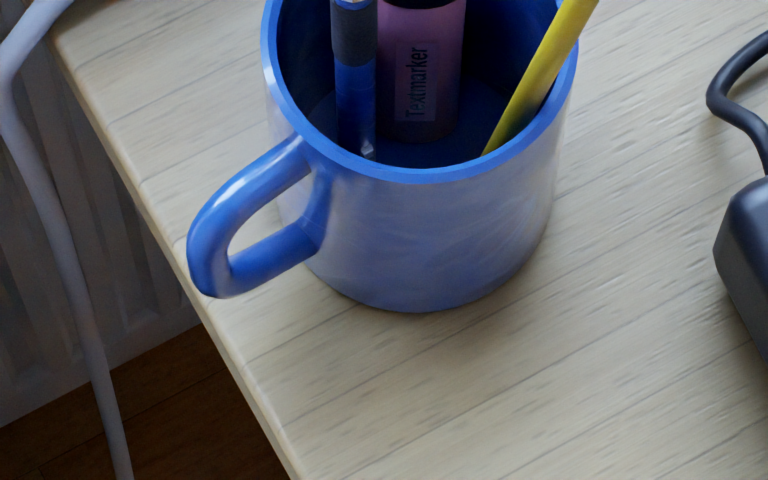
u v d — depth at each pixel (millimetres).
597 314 617
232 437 1357
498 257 595
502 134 565
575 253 625
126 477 1029
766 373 611
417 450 601
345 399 607
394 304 609
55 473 1346
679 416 606
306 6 580
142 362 1375
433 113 611
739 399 608
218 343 624
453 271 590
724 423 605
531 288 620
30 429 1357
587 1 486
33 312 1112
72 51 648
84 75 645
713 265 624
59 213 753
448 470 599
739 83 646
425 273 588
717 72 638
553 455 601
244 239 625
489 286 611
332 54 618
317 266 610
